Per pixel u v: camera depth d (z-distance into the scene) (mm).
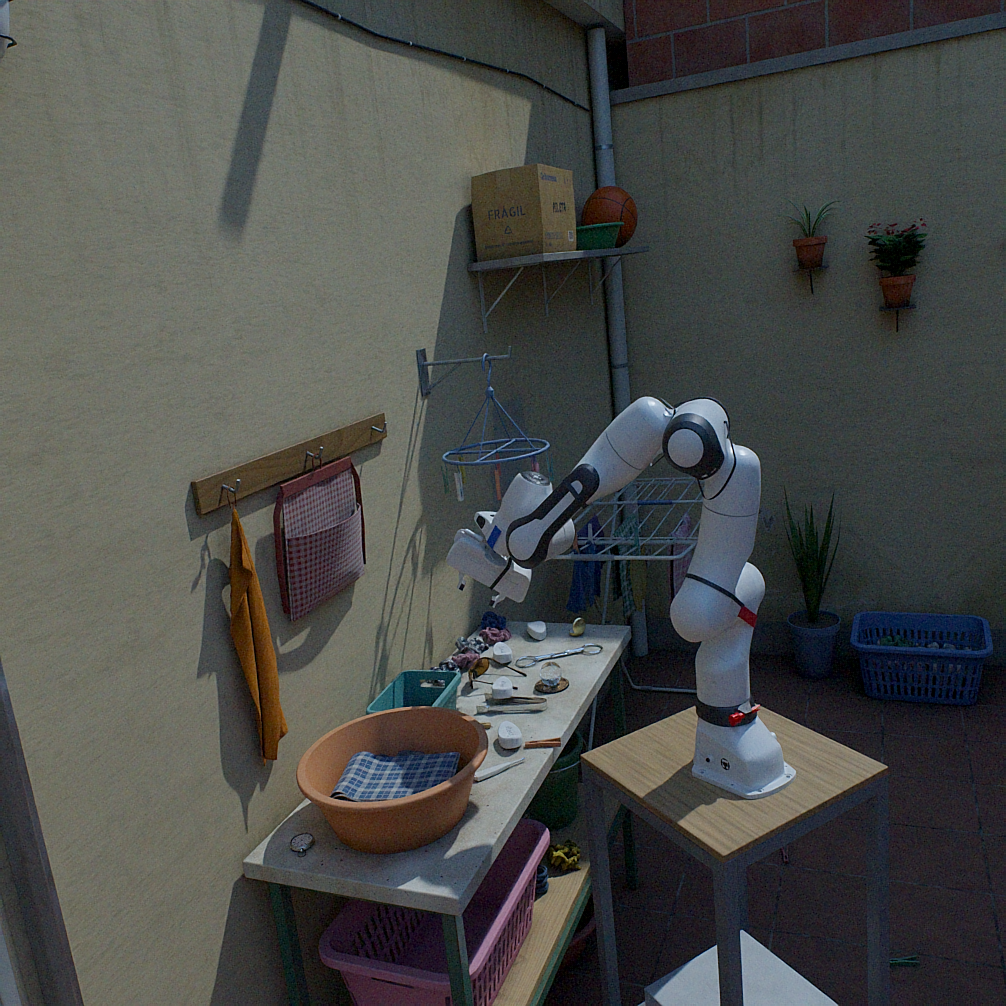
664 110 3978
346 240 2193
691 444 1671
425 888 1653
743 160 3906
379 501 2328
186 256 1688
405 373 2460
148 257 1601
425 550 2559
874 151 3710
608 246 3545
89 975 1471
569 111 3772
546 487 1954
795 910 2702
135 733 1565
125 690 1545
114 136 1532
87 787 1470
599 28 3919
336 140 2156
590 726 3564
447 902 1625
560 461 3634
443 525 2665
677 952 2597
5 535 1336
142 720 1580
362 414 2255
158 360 1621
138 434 1576
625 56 4607
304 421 2029
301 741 2009
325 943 1953
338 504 2102
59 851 1419
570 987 2520
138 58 1583
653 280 4175
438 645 2629
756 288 4013
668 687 4197
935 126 3609
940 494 3932
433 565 2604
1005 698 3735
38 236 1392
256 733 1866
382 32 2359
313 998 2044
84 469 1469
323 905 2083
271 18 1929
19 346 1360
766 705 3922
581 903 2366
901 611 4114
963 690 3753
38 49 1395
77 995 1360
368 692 2271
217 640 1759
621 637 2647
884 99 3652
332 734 1977
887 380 3902
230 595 1760
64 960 1344
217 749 1757
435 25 2641
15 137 1357
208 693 1734
